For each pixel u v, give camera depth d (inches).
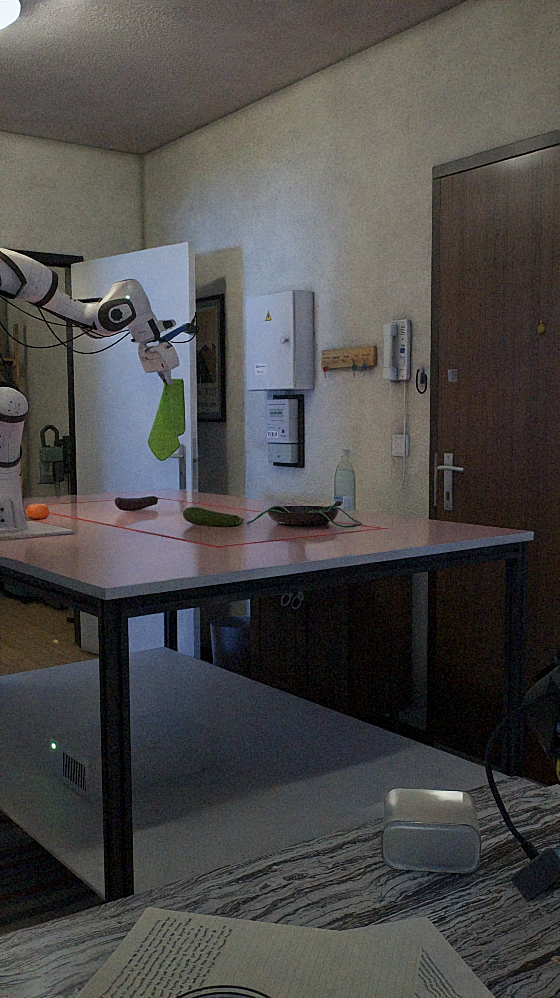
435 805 44.68
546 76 112.90
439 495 130.73
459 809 44.22
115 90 155.33
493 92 119.55
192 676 141.82
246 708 126.37
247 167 164.58
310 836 88.18
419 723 137.91
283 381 152.68
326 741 113.57
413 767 105.14
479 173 121.33
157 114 167.94
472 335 124.01
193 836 88.29
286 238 156.71
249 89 155.17
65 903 93.60
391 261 136.62
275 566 79.00
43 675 142.75
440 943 37.17
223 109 165.35
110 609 70.10
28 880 98.22
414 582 136.91
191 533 100.23
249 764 106.27
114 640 70.50
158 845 86.49
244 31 131.52
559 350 112.99
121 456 179.52
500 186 118.69
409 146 132.22
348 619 129.76
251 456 169.19
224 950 36.72
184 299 163.91
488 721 125.96
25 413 97.18
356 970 35.36
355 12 125.44
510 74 117.21
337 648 132.03
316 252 150.51
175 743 102.18
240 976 35.02
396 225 135.32
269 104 158.22
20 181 180.28
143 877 80.55
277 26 129.87
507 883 41.91
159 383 170.23
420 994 33.90
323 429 151.88
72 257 187.14
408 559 89.43
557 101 111.86
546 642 117.29
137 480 176.73
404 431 135.74
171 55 140.23
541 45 113.20
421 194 130.91
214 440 179.04
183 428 112.08
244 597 77.72
